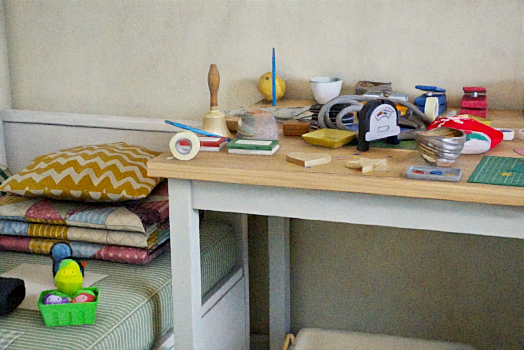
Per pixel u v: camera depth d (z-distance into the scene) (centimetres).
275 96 239.7
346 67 242.6
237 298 250.1
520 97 231.0
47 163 226.2
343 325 260.8
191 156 188.0
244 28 248.5
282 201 184.9
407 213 177.6
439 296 250.1
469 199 169.2
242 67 251.3
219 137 199.3
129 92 263.5
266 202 186.0
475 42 231.1
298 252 259.6
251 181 181.5
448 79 235.3
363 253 253.7
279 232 252.1
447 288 248.9
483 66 231.9
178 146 188.8
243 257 252.9
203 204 190.4
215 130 202.7
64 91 269.8
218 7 249.3
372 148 196.1
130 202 226.1
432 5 232.1
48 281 209.3
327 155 185.5
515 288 243.2
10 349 177.4
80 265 203.6
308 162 181.7
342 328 261.1
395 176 174.6
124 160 225.1
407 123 214.7
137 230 215.2
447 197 170.3
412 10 233.9
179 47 255.5
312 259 258.8
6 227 225.4
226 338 244.5
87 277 211.3
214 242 235.6
